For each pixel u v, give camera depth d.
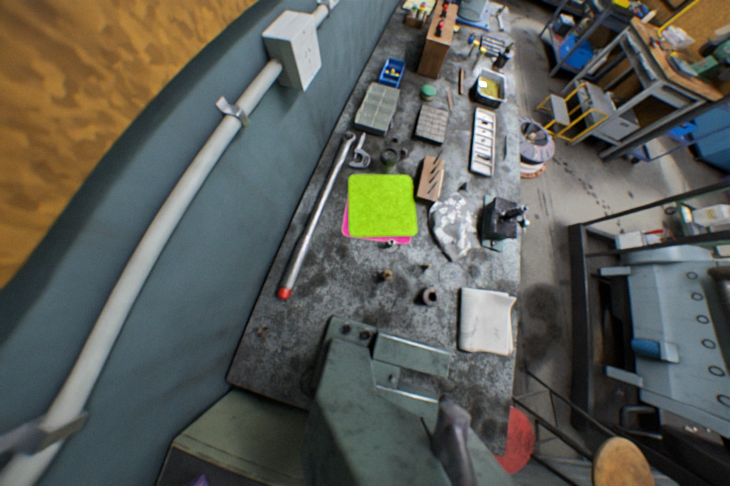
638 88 1.683
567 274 1.467
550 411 1.137
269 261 0.464
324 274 0.465
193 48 0.139
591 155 1.954
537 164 1.655
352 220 0.511
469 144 0.642
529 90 2.213
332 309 0.441
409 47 0.800
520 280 1.418
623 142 1.718
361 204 0.529
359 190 0.542
